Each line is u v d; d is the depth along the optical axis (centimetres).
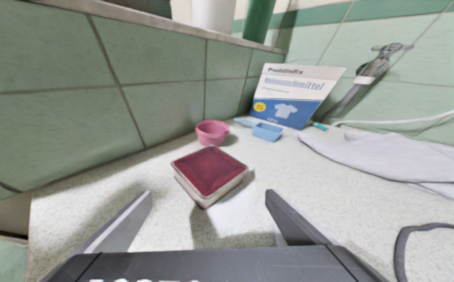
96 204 15.6
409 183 20.8
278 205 8.6
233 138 31.0
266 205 10.4
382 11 28.6
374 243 13.6
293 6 37.3
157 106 22.3
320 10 34.4
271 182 19.9
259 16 30.0
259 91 37.9
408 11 26.7
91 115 16.7
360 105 37.7
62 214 14.4
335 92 40.0
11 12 9.8
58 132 15.4
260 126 34.0
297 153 27.0
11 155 13.9
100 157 20.5
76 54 13.0
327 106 42.9
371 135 27.7
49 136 15.1
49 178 17.4
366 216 16.0
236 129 35.3
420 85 29.8
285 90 33.6
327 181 20.7
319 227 6.4
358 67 34.4
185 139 29.4
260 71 38.8
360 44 32.7
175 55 19.6
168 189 17.9
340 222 15.2
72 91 14.3
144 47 16.5
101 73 15.1
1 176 14.2
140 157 23.3
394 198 18.6
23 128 13.4
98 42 13.7
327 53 37.2
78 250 5.2
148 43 16.5
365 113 37.8
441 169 17.8
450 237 14.5
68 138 16.4
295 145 29.7
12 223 18.0
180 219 14.6
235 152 26.1
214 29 23.7
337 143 29.9
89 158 19.4
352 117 40.1
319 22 35.5
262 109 40.2
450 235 14.6
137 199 9.1
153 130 24.4
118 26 13.9
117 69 15.9
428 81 28.9
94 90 15.5
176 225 14.1
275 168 22.7
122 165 21.4
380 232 14.5
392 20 28.3
